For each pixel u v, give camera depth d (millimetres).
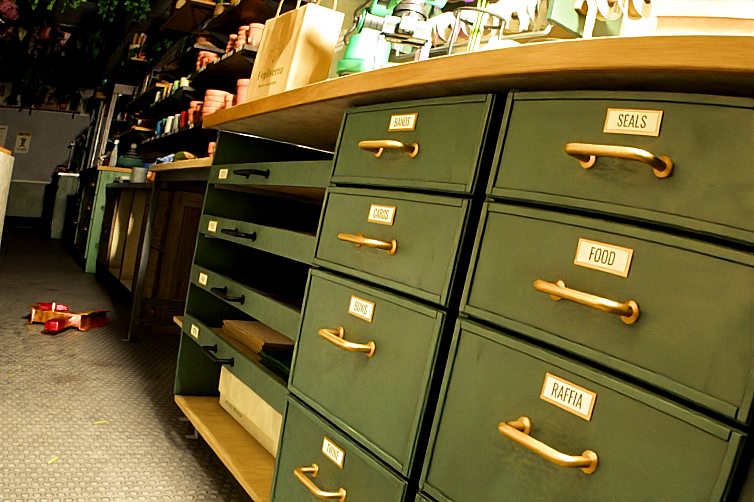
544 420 680
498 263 731
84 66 8293
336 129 1369
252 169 1306
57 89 9206
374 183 935
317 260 1077
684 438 544
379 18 1165
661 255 555
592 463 625
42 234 8117
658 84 555
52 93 9237
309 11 1342
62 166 10534
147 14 5606
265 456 1566
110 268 4348
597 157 606
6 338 2469
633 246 579
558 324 661
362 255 967
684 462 545
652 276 564
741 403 494
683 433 545
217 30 3408
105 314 3119
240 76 3367
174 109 4512
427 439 870
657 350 565
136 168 4837
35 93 8933
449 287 800
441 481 820
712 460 522
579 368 636
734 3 501
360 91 917
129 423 1854
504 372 728
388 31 901
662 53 492
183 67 4157
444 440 815
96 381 2166
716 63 449
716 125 491
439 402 816
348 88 947
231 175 1518
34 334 2622
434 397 849
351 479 994
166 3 5227
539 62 617
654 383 565
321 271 1068
